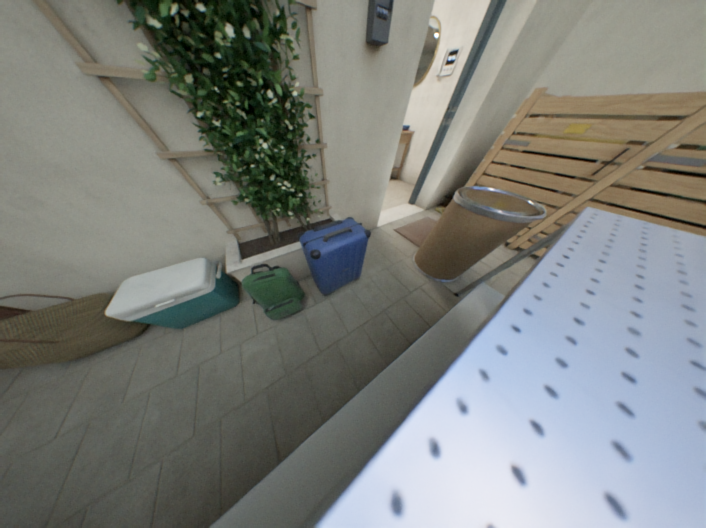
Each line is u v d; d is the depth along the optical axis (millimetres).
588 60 1122
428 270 1123
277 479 385
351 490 109
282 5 458
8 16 311
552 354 177
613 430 134
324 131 753
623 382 159
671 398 151
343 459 410
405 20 622
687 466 121
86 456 528
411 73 772
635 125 780
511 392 151
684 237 369
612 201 915
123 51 389
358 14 547
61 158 448
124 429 574
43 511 454
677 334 197
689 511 107
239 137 544
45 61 354
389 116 870
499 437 129
